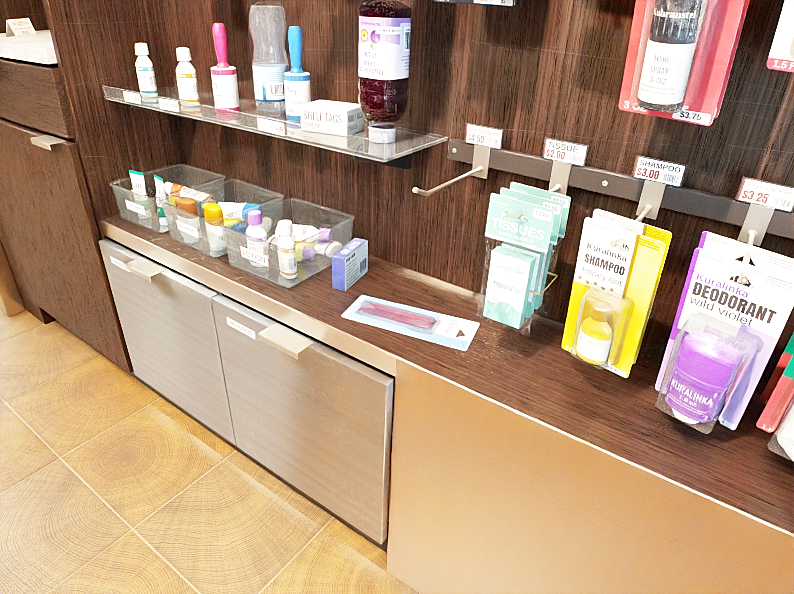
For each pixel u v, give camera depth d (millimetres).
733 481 575
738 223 624
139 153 1182
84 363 1563
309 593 987
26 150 1201
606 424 651
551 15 677
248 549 1061
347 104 836
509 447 697
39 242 1389
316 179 1050
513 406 675
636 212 716
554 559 733
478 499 777
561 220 678
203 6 1041
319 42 911
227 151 1179
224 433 1172
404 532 932
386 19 685
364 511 952
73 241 1242
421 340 796
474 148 789
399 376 769
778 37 451
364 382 797
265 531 1100
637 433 638
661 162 645
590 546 683
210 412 1171
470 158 804
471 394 699
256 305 915
